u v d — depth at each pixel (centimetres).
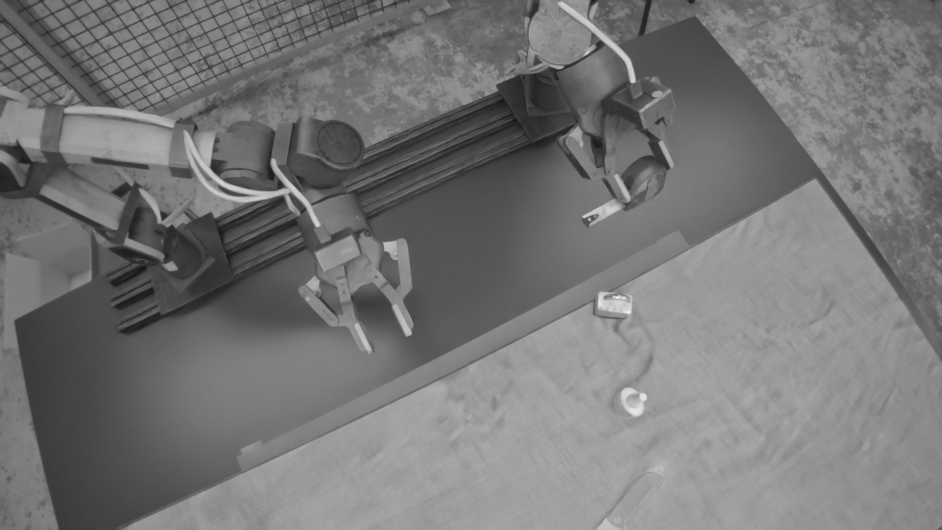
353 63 204.7
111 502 77.1
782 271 90.9
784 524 76.2
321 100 198.6
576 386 84.4
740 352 86.0
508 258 92.0
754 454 80.2
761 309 88.6
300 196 54.4
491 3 215.5
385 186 96.8
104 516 76.3
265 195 58.7
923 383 83.5
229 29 212.5
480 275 91.0
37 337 86.5
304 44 195.4
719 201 95.8
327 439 81.4
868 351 85.7
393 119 195.3
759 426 81.7
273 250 90.7
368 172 95.5
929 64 208.7
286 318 88.3
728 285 90.1
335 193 62.4
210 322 87.9
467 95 198.9
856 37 212.8
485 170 97.9
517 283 90.5
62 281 167.9
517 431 82.0
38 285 155.1
